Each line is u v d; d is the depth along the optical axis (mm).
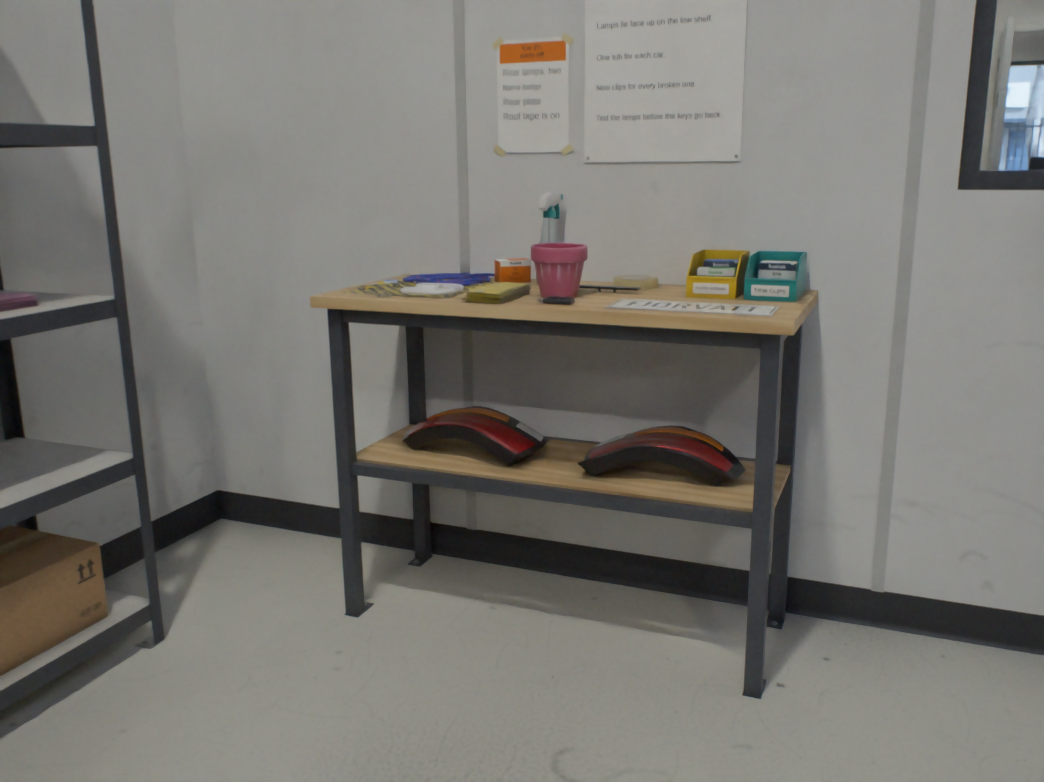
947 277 2268
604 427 2704
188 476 3189
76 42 2630
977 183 2216
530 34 2529
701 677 2286
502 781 1913
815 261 2377
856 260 2339
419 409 2850
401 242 2824
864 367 2389
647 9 2392
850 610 2542
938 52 2169
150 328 2974
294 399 3112
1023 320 2225
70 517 2744
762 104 2342
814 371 2439
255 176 2974
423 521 2937
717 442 2371
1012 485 2316
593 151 2529
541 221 2637
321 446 3112
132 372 2314
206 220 3087
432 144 2713
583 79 2501
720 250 2425
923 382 2343
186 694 2240
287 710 2169
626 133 2483
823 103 2288
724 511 2142
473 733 2074
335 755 2003
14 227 2496
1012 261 2207
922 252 2277
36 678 2128
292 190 2932
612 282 2587
